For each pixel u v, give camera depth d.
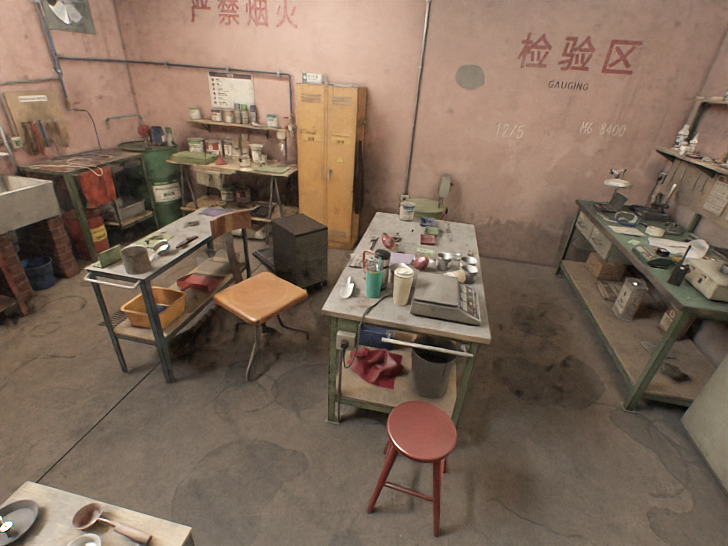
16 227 2.668
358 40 3.383
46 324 2.624
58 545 0.772
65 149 3.428
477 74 3.315
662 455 2.010
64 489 1.651
